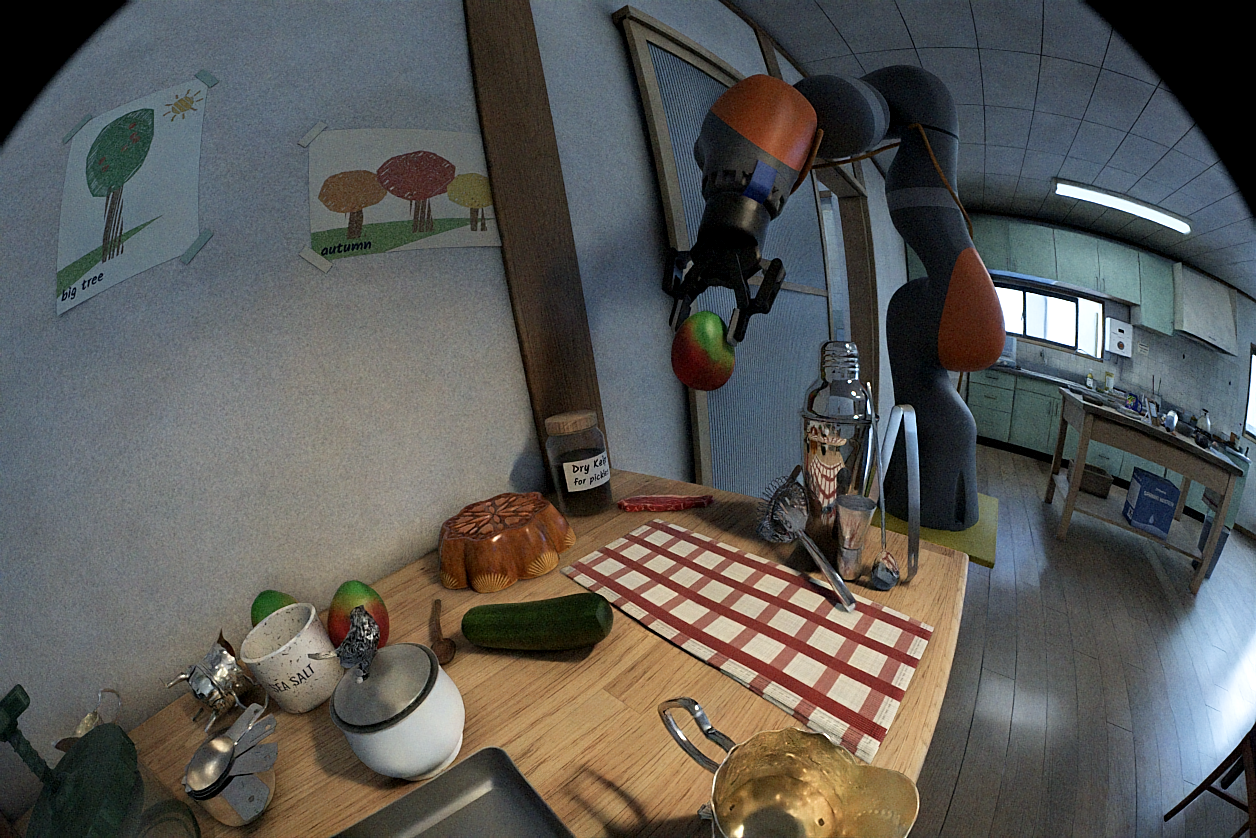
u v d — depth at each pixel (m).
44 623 0.177
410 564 0.574
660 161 0.619
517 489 0.690
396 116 0.320
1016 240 1.761
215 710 0.292
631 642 0.365
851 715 0.248
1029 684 0.920
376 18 0.184
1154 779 0.349
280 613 0.353
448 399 0.559
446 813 0.232
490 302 0.550
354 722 0.219
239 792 0.186
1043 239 1.525
